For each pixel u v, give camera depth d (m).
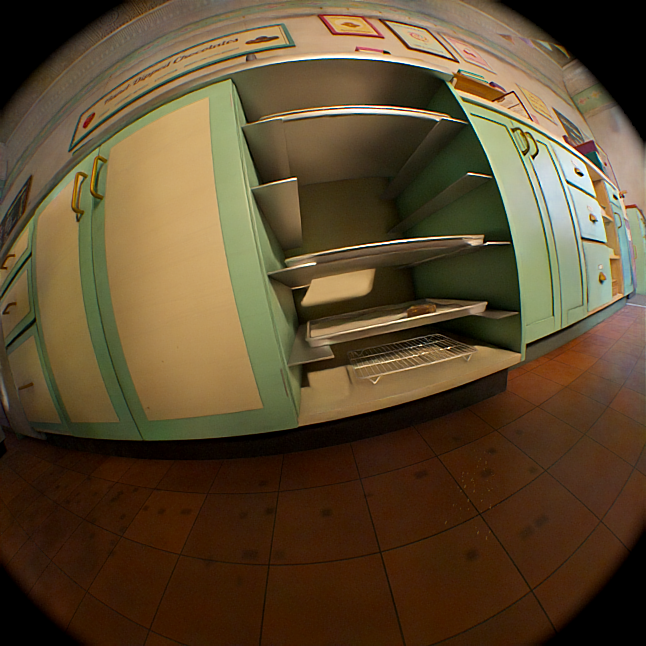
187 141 0.273
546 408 0.316
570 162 0.309
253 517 0.293
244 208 0.308
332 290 0.912
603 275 0.383
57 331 0.330
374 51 0.520
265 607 0.134
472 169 0.362
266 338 0.346
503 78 0.559
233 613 0.120
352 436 0.457
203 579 0.167
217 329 0.339
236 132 0.279
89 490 0.305
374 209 0.850
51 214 0.271
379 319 0.631
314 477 0.375
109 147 0.257
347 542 0.226
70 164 0.239
